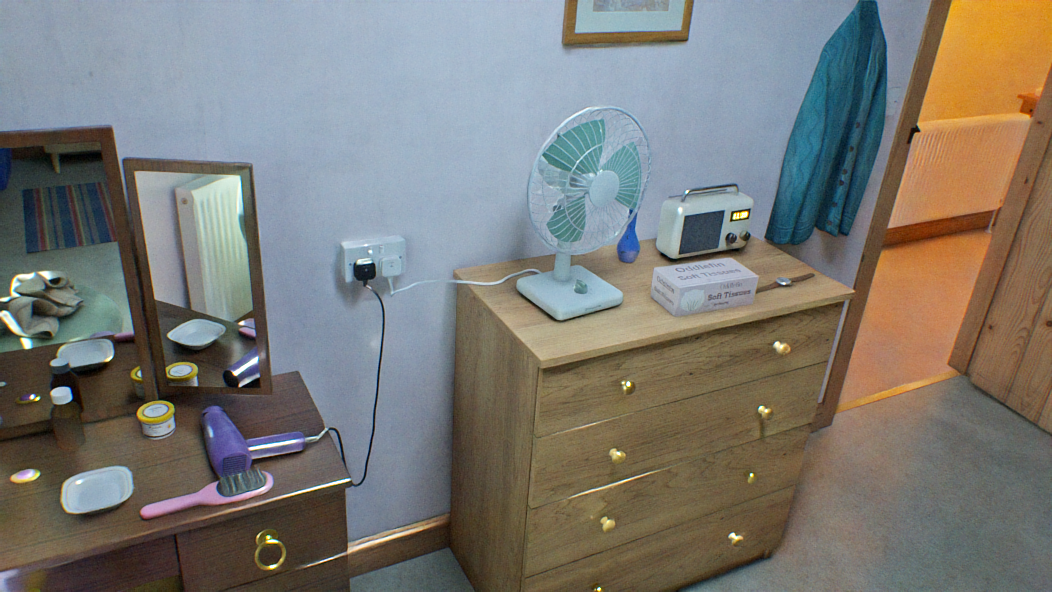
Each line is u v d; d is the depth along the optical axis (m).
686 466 2.061
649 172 1.826
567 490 1.891
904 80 2.508
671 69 2.090
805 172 2.314
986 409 3.305
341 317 1.958
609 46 1.976
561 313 1.791
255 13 1.581
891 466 2.930
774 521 2.370
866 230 2.739
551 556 1.968
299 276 1.861
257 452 1.609
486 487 2.086
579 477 1.891
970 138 4.594
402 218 1.919
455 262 2.040
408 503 2.316
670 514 2.119
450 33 1.779
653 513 2.083
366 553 2.300
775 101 2.301
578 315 1.825
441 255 2.012
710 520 2.215
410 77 1.780
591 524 1.986
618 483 1.966
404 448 2.223
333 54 1.683
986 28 4.428
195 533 1.506
